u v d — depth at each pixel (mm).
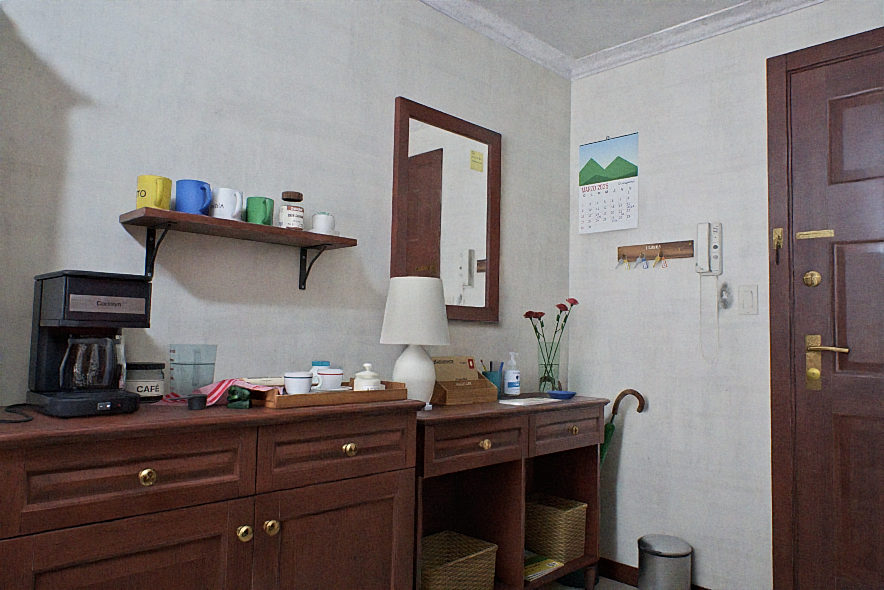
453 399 2185
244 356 1822
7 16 1438
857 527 2140
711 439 2493
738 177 2484
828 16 2295
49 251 1483
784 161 2354
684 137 2649
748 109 2473
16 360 1430
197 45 1752
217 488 1318
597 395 2862
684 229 2624
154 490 1229
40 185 1474
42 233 1474
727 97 2534
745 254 2447
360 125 2148
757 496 2361
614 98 2896
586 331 2923
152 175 1560
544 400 2345
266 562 1391
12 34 1444
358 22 2156
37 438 1078
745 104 2482
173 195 1692
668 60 2722
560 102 3003
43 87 1485
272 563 1401
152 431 1218
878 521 2099
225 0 1815
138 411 1358
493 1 2488
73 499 1134
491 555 2136
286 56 1952
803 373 2281
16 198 1440
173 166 1694
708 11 2527
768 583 2316
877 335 2134
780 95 2378
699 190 2590
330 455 1524
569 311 2700
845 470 2177
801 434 2273
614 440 2788
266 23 1906
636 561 2681
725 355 2476
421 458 1852
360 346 2118
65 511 1120
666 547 2403
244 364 1821
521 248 2754
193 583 1277
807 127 2322
